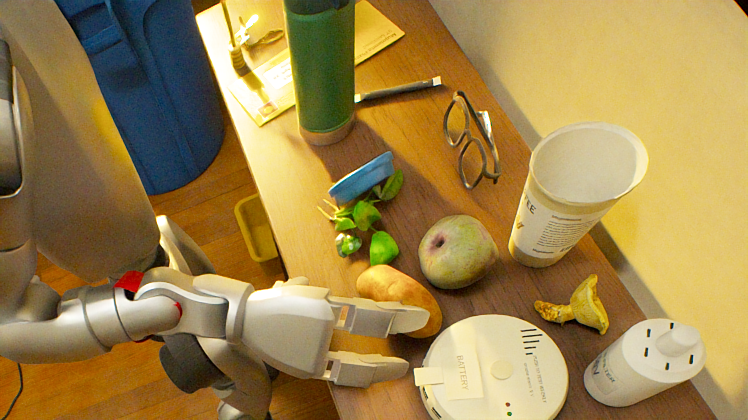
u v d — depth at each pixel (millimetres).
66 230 414
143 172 1560
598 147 385
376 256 486
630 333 349
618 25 401
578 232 395
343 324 394
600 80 438
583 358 422
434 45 578
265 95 615
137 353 1498
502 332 409
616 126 367
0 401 1566
